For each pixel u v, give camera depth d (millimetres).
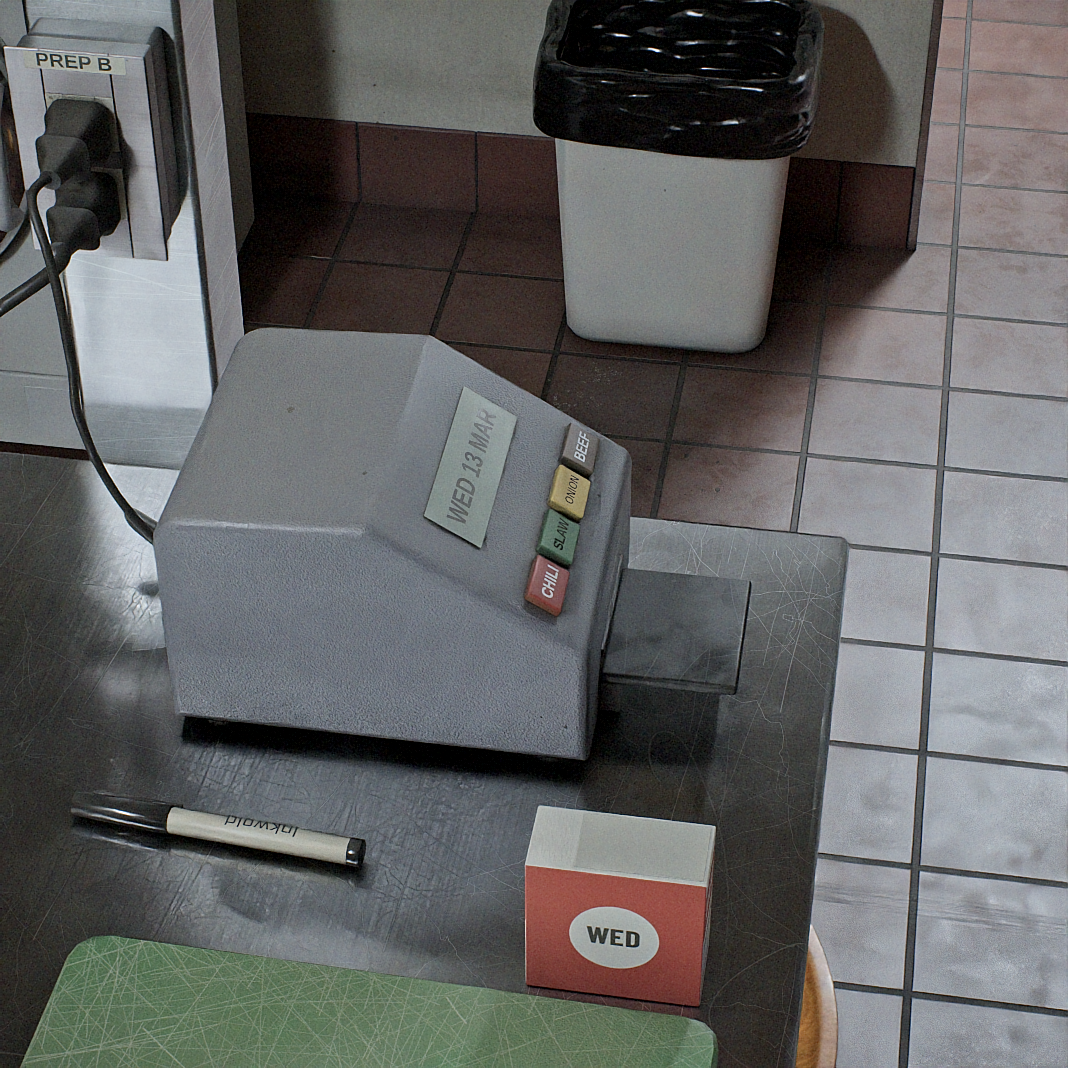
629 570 1224
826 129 3064
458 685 1133
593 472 1197
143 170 1203
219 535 1099
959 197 3247
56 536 1295
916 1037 2172
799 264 3125
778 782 1152
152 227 1224
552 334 3008
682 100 2716
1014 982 2220
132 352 1328
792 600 1253
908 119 3037
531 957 1046
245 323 3030
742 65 2902
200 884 1105
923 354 2972
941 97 3450
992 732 2468
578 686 1122
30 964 1070
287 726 1170
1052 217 3208
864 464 2806
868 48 2986
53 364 2733
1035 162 3314
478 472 1149
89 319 1319
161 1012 1032
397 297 3072
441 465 1138
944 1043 2167
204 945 1077
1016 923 2274
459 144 3164
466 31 3062
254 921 1088
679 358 2968
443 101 3130
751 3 2858
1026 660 2550
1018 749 2449
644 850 1017
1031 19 3626
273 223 3206
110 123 1189
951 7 3656
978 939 2259
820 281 3095
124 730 1182
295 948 1076
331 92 3149
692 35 2889
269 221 3209
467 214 3220
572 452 1192
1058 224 3195
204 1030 1024
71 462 1343
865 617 2603
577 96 2733
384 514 1097
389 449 1129
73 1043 1019
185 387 1337
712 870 1035
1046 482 2779
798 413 2882
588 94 2729
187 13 1207
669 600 1207
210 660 1149
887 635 2581
